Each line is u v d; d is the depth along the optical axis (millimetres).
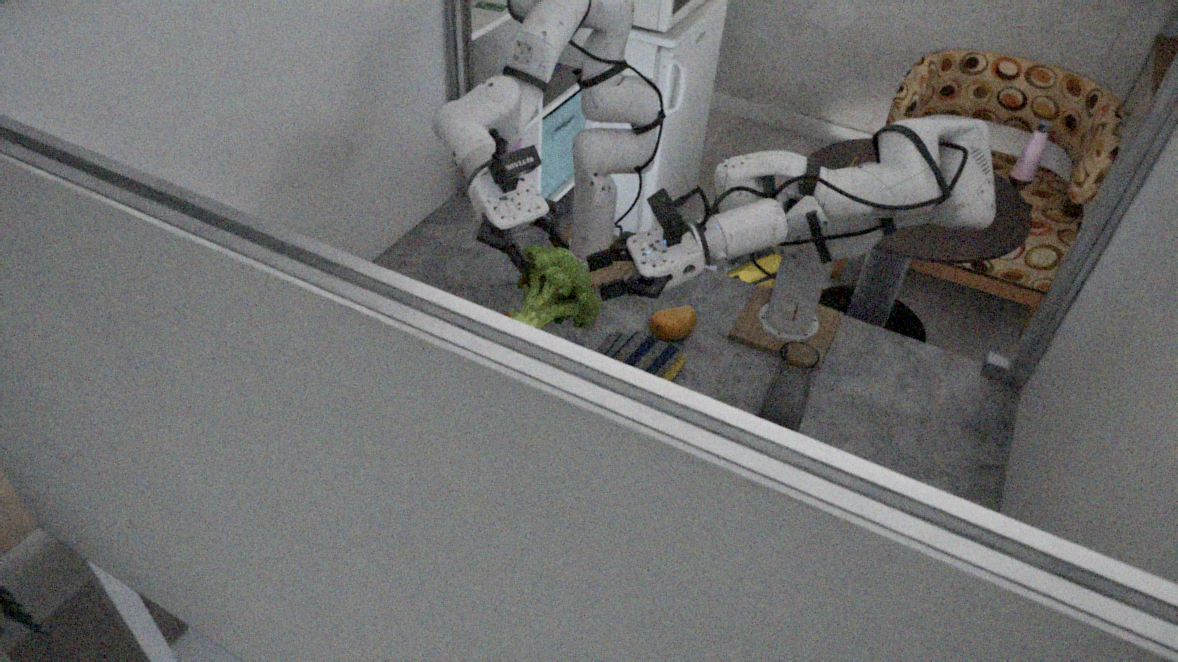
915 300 3027
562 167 2727
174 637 1967
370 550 728
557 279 1221
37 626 1386
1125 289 1181
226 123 1375
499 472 548
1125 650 374
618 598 566
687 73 2848
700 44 2860
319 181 1632
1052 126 2691
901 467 1487
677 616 543
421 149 1906
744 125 3993
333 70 1557
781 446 450
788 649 503
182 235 574
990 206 1286
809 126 3904
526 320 1235
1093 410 1105
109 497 1033
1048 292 1534
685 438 451
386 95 1724
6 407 1026
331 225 1713
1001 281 2779
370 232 1843
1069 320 1463
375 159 1766
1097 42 3148
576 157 1707
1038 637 395
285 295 551
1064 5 3133
